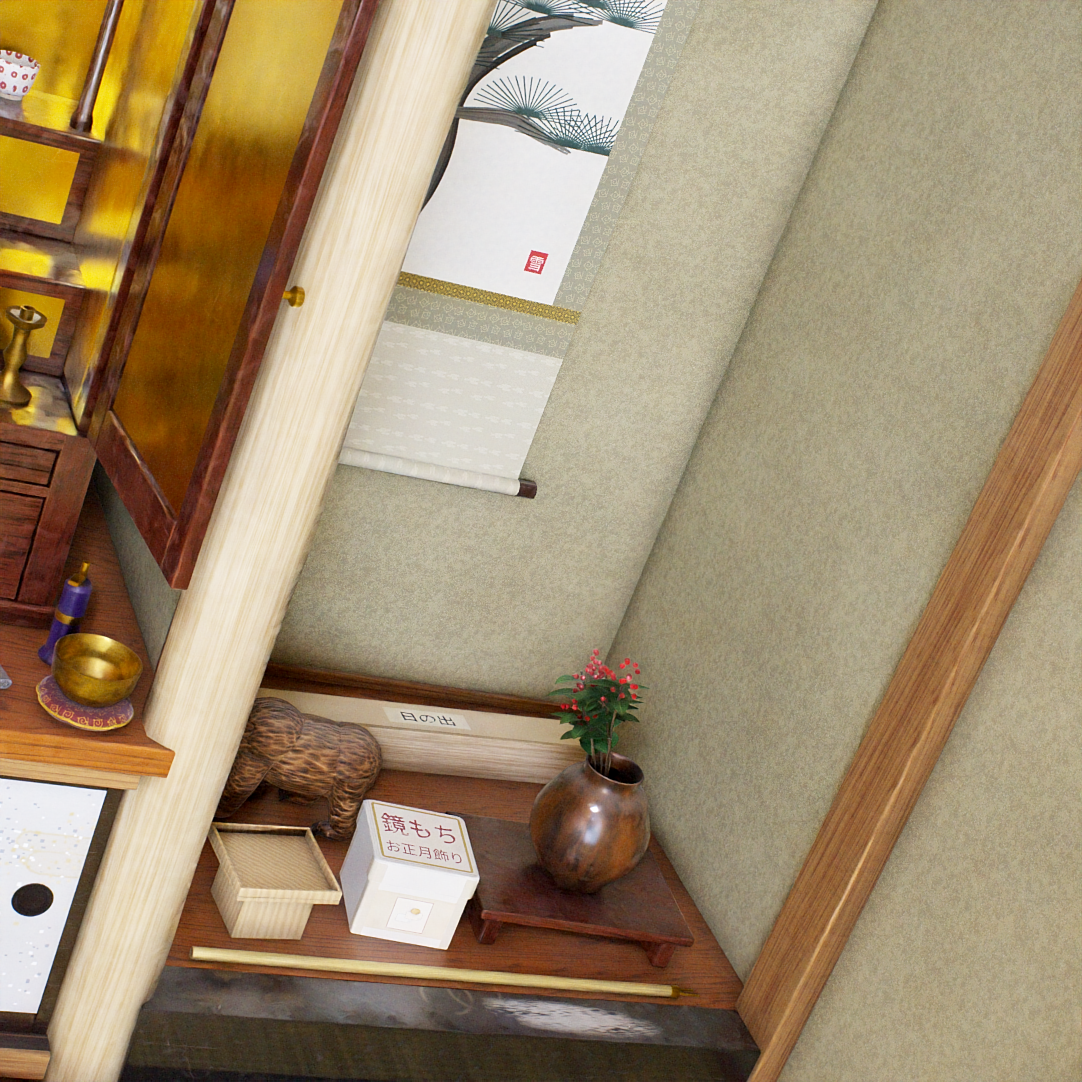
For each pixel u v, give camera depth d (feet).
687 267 10.581
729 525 10.656
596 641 11.507
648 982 9.631
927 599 9.104
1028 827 8.309
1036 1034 8.067
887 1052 8.862
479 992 9.117
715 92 10.171
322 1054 8.647
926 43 9.781
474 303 10.287
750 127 10.318
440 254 10.106
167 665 7.658
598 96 9.964
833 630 9.696
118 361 7.597
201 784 7.817
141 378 7.430
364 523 10.710
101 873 8.011
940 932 8.684
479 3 6.734
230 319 6.836
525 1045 8.973
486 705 11.442
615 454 10.975
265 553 7.428
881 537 9.479
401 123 6.823
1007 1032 8.216
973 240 9.221
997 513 8.594
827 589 9.792
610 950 9.757
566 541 11.138
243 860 8.914
